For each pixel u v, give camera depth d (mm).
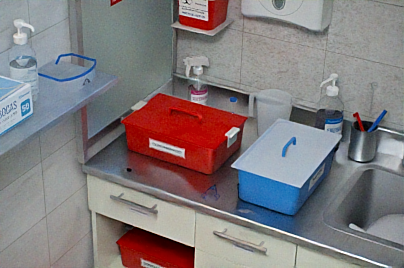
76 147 2586
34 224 2495
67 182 2596
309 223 2366
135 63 2747
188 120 2657
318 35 2680
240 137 2692
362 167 2631
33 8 2214
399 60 2580
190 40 2937
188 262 2781
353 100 2722
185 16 2717
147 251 2828
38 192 2468
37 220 2504
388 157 2692
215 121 2655
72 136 2551
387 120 2693
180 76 2986
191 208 2464
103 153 2675
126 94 2749
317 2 2509
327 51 2689
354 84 2694
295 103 2814
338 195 2490
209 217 2473
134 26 2677
